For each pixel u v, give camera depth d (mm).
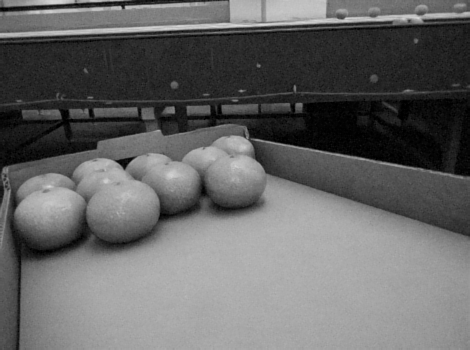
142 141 507
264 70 1363
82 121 3729
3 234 267
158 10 2086
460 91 1294
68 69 1413
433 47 1294
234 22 2042
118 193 309
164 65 1382
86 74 1415
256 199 365
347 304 209
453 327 182
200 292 238
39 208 309
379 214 321
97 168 426
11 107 1485
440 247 257
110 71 1405
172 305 228
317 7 1985
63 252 323
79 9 6902
